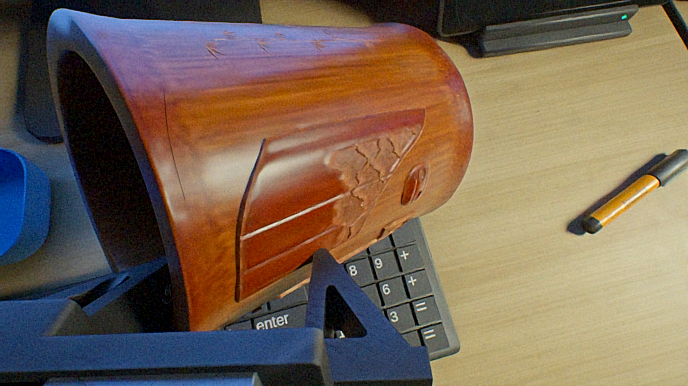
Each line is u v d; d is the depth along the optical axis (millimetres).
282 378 68
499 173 339
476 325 302
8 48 381
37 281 314
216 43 107
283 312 286
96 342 70
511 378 291
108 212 160
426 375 85
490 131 352
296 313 286
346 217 127
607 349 296
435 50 176
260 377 67
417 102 151
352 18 390
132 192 167
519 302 307
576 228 325
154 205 85
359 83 132
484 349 297
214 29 114
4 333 73
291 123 107
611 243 321
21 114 359
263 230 99
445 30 357
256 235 98
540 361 294
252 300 114
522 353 296
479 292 309
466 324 302
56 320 76
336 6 394
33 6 381
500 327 301
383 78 142
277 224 102
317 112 115
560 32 369
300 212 108
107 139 156
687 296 308
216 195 89
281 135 103
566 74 369
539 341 298
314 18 390
